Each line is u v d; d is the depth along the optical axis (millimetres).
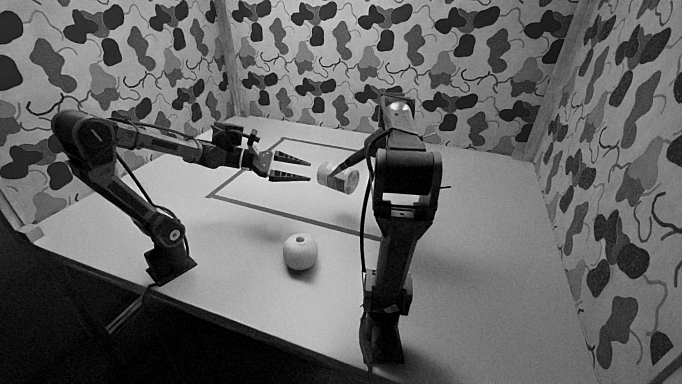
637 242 573
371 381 647
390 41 1318
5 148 868
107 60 1071
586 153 852
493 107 1308
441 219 1007
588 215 770
